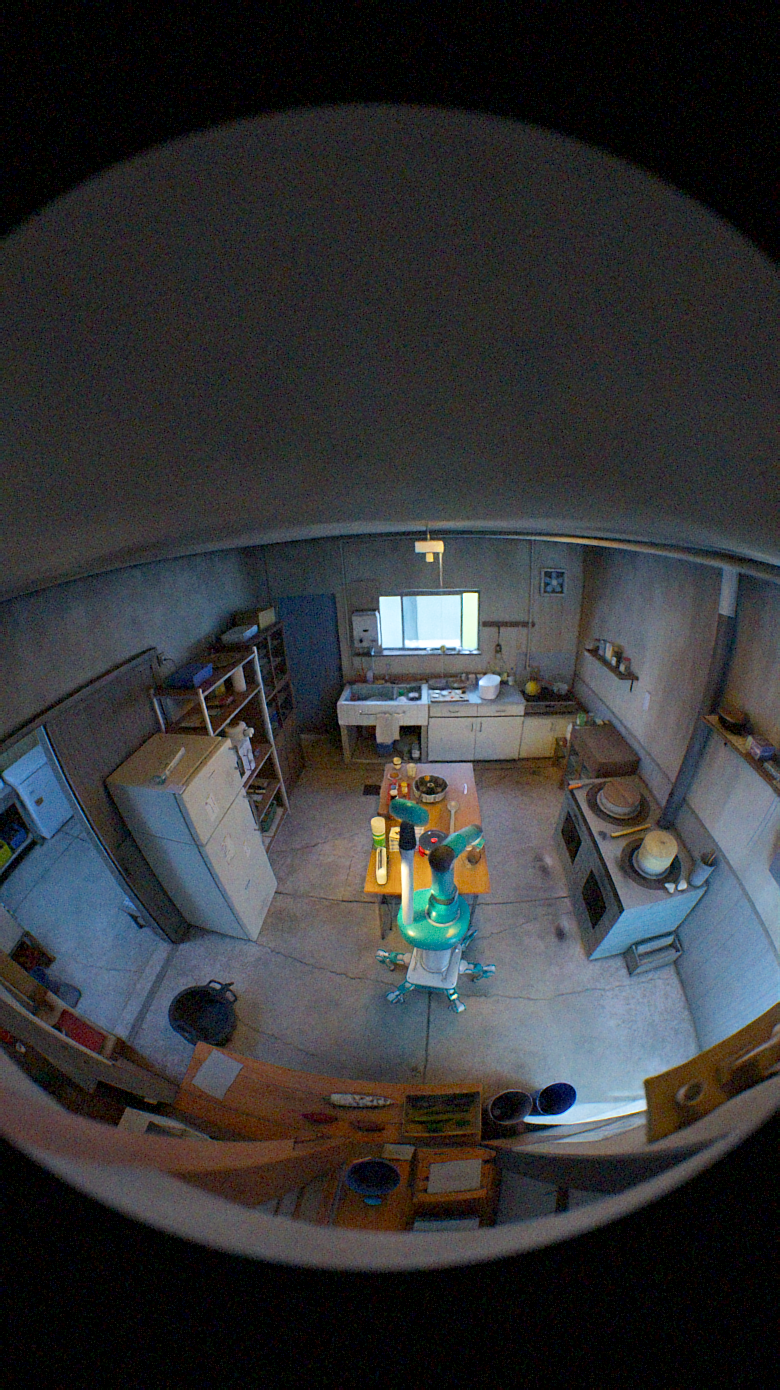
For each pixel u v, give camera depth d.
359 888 2.649
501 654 4.144
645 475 0.203
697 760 1.731
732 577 1.286
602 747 2.790
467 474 0.301
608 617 3.154
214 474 0.214
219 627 3.125
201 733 2.220
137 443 0.115
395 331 0.066
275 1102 0.924
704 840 1.568
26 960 1.332
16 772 2.619
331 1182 0.423
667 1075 0.196
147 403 0.082
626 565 2.681
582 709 3.822
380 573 3.968
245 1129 0.714
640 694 2.602
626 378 0.070
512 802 3.442
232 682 2.801
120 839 1.746
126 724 1.920
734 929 1.025
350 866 2.872
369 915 2.401
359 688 4.445
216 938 2.152
